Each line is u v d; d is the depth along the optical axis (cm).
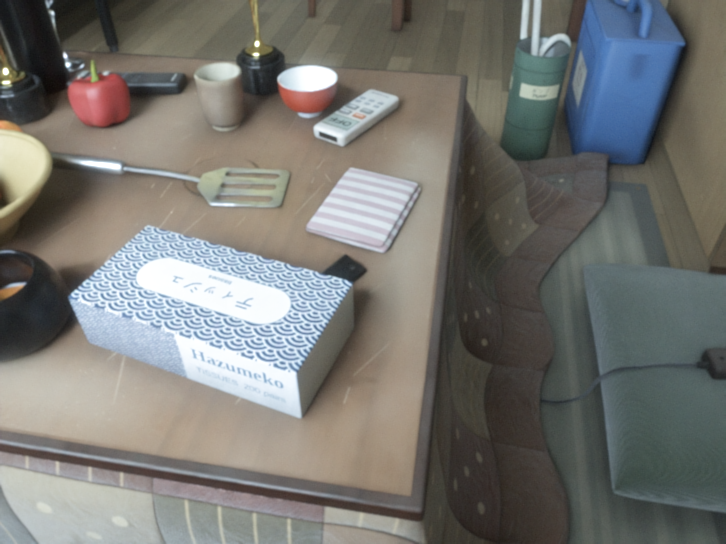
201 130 89.8
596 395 99.4
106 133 89.3
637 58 135.3
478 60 202.9
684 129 134.3
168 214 74.0
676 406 83.0
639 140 147.9
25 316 54.7
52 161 76.3
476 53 207.3
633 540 81.4
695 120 128.4
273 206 74.6
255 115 93.2
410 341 58.2
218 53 209.1
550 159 151.3
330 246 69.1
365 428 50.9
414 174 80.3
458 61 202.3
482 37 218.3
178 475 48.3
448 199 76.0
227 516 50.7
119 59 110.0
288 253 68.2
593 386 91.8
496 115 173.4
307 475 47.7
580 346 107.4
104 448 49.7
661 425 81.5
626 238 130.2
